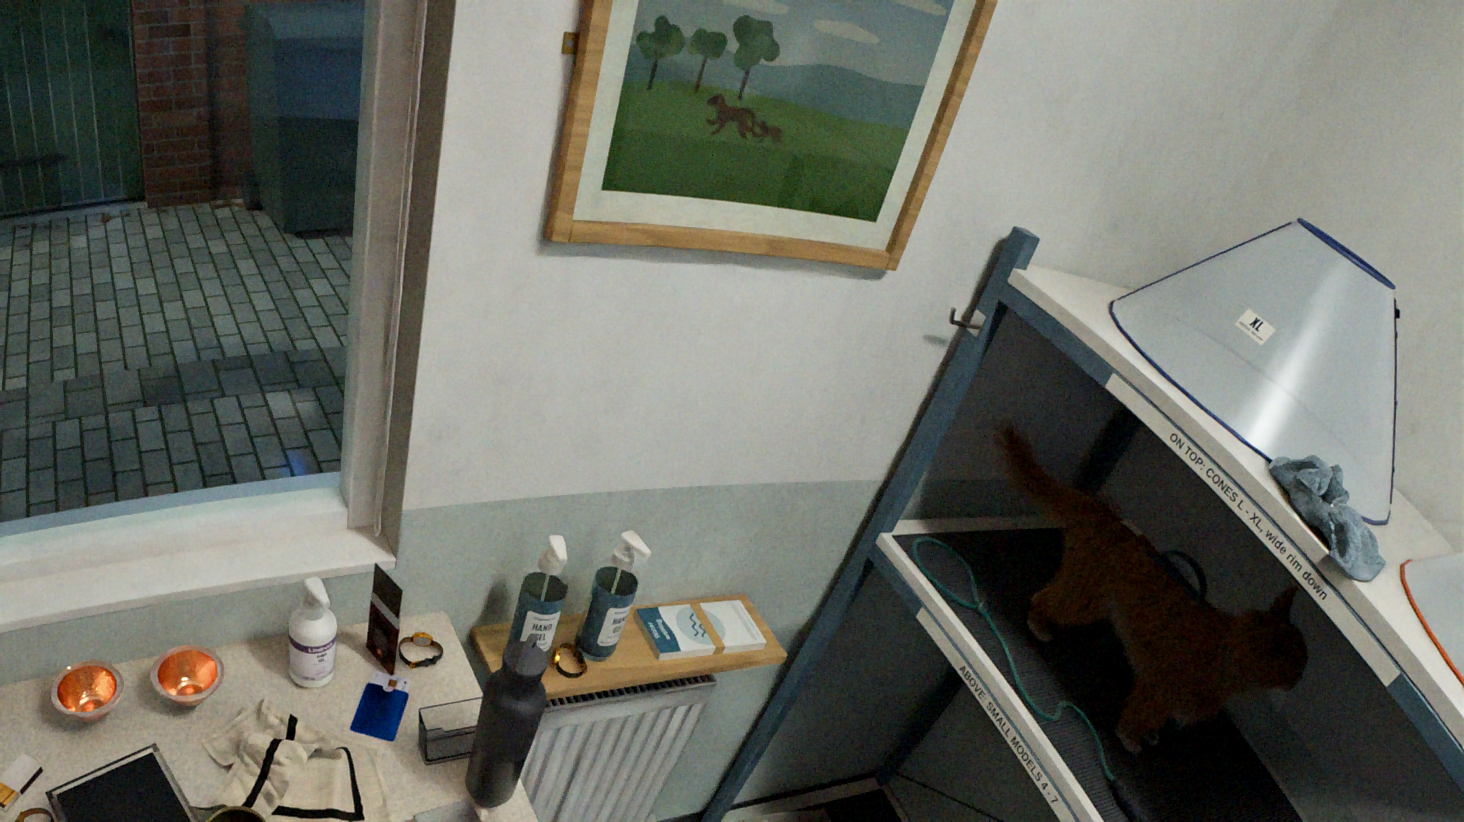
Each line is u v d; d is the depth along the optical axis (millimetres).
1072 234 950
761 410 1139
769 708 1734
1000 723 1158
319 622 1144
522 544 1253
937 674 1863
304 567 1201
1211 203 910
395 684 1233
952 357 1114
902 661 1775
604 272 926
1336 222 770
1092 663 1197
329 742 1137
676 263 930
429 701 1220
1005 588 1281
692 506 1265
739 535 1339
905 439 1237
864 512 1358
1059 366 1159
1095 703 1144
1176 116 790
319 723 1190
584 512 1229
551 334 982
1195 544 1196
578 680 1316
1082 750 1085
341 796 1099
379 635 1222
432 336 953
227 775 1125
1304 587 663
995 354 1120
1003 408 1217
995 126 810
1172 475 1208
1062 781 1063
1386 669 584
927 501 1369
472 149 782
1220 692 928
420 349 964
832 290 992
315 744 1109
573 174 803
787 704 1690
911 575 1285
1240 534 1102
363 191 886
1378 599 596
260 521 1207
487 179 811
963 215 915
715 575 1405
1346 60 645
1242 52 699
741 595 1454
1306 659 817
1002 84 763
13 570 1156
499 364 1002
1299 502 655
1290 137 786
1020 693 1139
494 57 707
